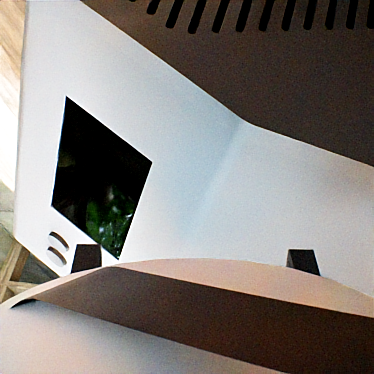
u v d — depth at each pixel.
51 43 0.152
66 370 0.085
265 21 0.150
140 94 0.145
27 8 0.149
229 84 0.134
